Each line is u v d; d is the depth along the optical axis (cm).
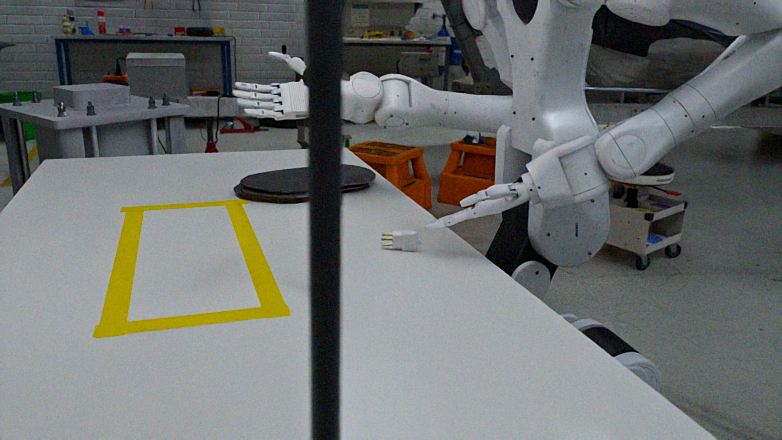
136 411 63.2
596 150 100.6
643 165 96.7
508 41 118.0
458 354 75.9
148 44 635.9
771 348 232.2
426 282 96.2
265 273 97.6
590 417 64.5
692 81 98.5
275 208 130.1
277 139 586.7
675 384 207.2
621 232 301.7
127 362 71.9
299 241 111.7
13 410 62.7
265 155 177.8
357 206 133.2
